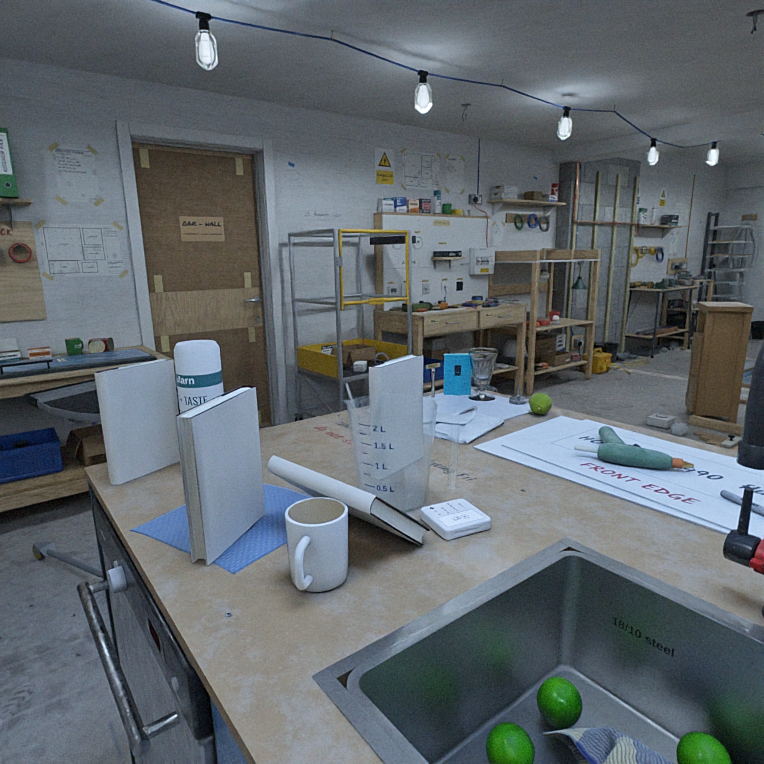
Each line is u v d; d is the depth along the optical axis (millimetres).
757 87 3521
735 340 3922
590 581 731
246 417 789
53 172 2991
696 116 4253
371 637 589
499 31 2563
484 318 4476
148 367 1026
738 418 4218
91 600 951
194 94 3362
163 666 718
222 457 740
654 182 6848
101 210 3165
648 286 6557
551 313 5424
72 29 2458
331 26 2474
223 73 3076
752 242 7941
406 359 1023
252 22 2418
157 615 709
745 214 8010
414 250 4479
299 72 3081
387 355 3918
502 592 662
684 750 600
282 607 642
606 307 6376
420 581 689
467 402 1509
